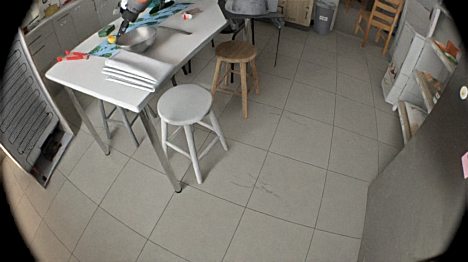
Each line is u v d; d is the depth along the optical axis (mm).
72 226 948
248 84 1805
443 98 544
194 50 770
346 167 1299
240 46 1358
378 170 1275
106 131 1350
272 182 1238
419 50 1216
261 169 1293
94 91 617
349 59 2209
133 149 1357
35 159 1098
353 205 1124
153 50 772
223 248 984
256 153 1367
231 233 1039
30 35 1083
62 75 702
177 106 986
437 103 588
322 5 2253
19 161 840
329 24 2456
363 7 4220
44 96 1038
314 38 2486
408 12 1792
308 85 1829
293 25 2617
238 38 2365
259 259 947
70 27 1561
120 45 739
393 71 1607
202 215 1098
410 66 1360
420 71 1331
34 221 887
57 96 1741
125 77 592
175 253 949
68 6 1377
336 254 938
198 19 973
